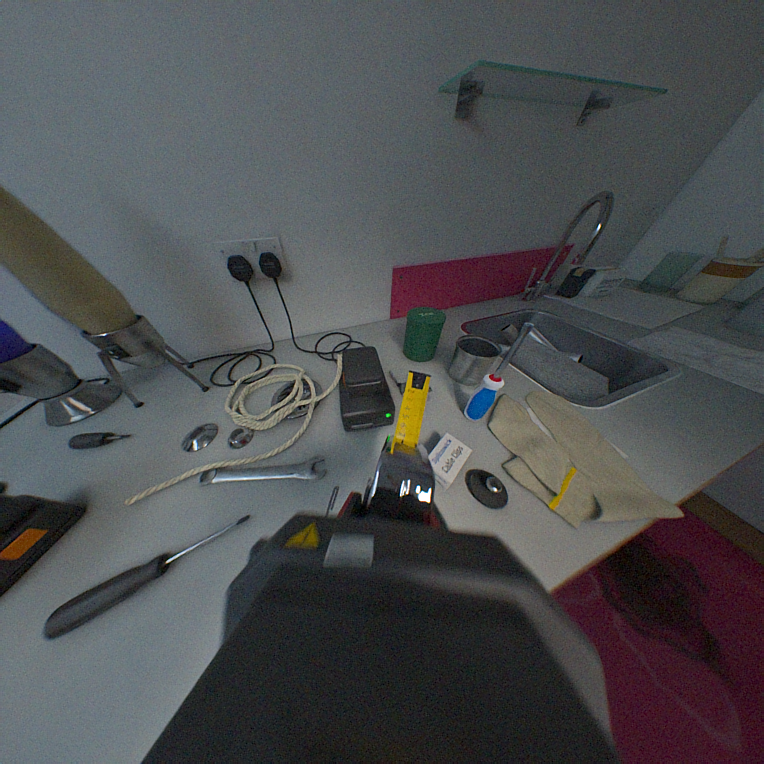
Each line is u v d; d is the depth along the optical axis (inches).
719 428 13.72
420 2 12.66
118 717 6.58
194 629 7.91
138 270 16.46
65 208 13.30
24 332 16.63
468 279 28.02
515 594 2.14
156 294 17.89
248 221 16.74
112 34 10.30
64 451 14.11
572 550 9.28
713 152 27.93
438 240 23.30
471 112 16.90
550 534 9.75
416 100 15.39
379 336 24.75
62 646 7.71
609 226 30.96
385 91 14.58
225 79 12.17
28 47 9.86
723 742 21.68
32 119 11.03
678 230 31.87
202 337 21.63
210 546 9.84
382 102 14.88
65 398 15.69
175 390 18.54
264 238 17.61
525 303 30.84
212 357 21.92
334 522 3.21
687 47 18.99
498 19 14.14
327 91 13.72
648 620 28.01
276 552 2.60
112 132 12.08
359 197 18.17
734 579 30.66
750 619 27.78
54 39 9.93
